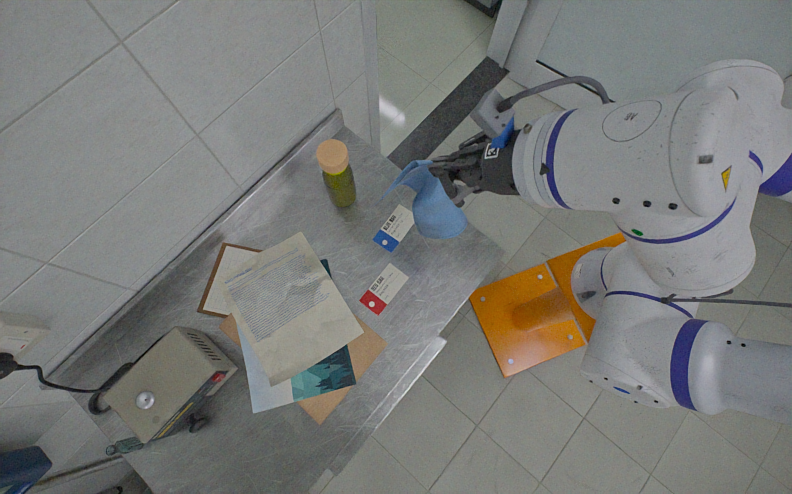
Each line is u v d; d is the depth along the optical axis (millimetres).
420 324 859
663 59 1518
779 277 1733
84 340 797
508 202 1835
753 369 594
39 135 480
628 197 333
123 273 758
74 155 530
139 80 533
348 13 772
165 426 707
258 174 891
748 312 1689
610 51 1616
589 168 345
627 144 317
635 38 1517
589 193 357
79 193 573
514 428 1552
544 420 1560
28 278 602
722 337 649
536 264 1748
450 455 1523
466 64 2064
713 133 278
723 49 1373
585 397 1586
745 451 1530
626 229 383
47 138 490
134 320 846
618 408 1574
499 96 411
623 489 1491
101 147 553
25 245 561
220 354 807
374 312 864
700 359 635
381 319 862
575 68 1774
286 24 669
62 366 774
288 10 653
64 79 462
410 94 2009
